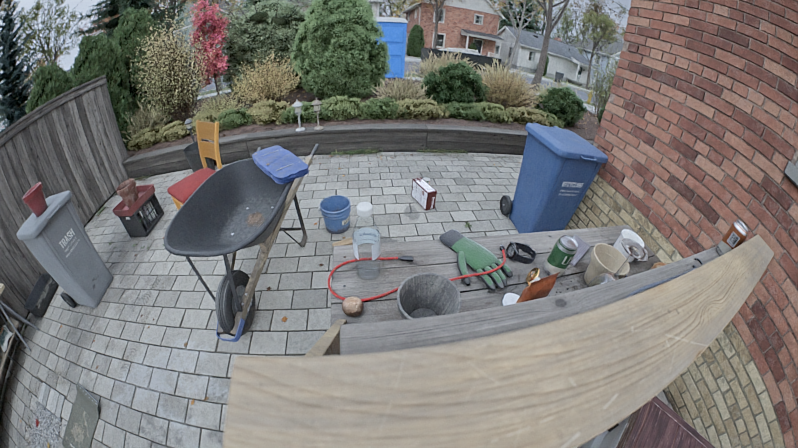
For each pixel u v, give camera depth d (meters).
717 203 0.825
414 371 0.145
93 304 1.149
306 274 1.784
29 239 0.564
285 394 0.126
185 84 3.192
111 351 0.989
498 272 0.676
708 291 0.189
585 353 0.152
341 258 0.710
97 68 1.877
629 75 1.299
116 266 1.546
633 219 1.506
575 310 0.319
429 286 0.564
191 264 1.048
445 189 2.782
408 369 0.146
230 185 1.619
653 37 0.976
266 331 1.411
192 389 1.024
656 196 1.285
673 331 0.156
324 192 2.608
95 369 0.833
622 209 1.603
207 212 1.388
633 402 0.117
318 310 1.568
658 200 1.271
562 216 1.988
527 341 0.162
